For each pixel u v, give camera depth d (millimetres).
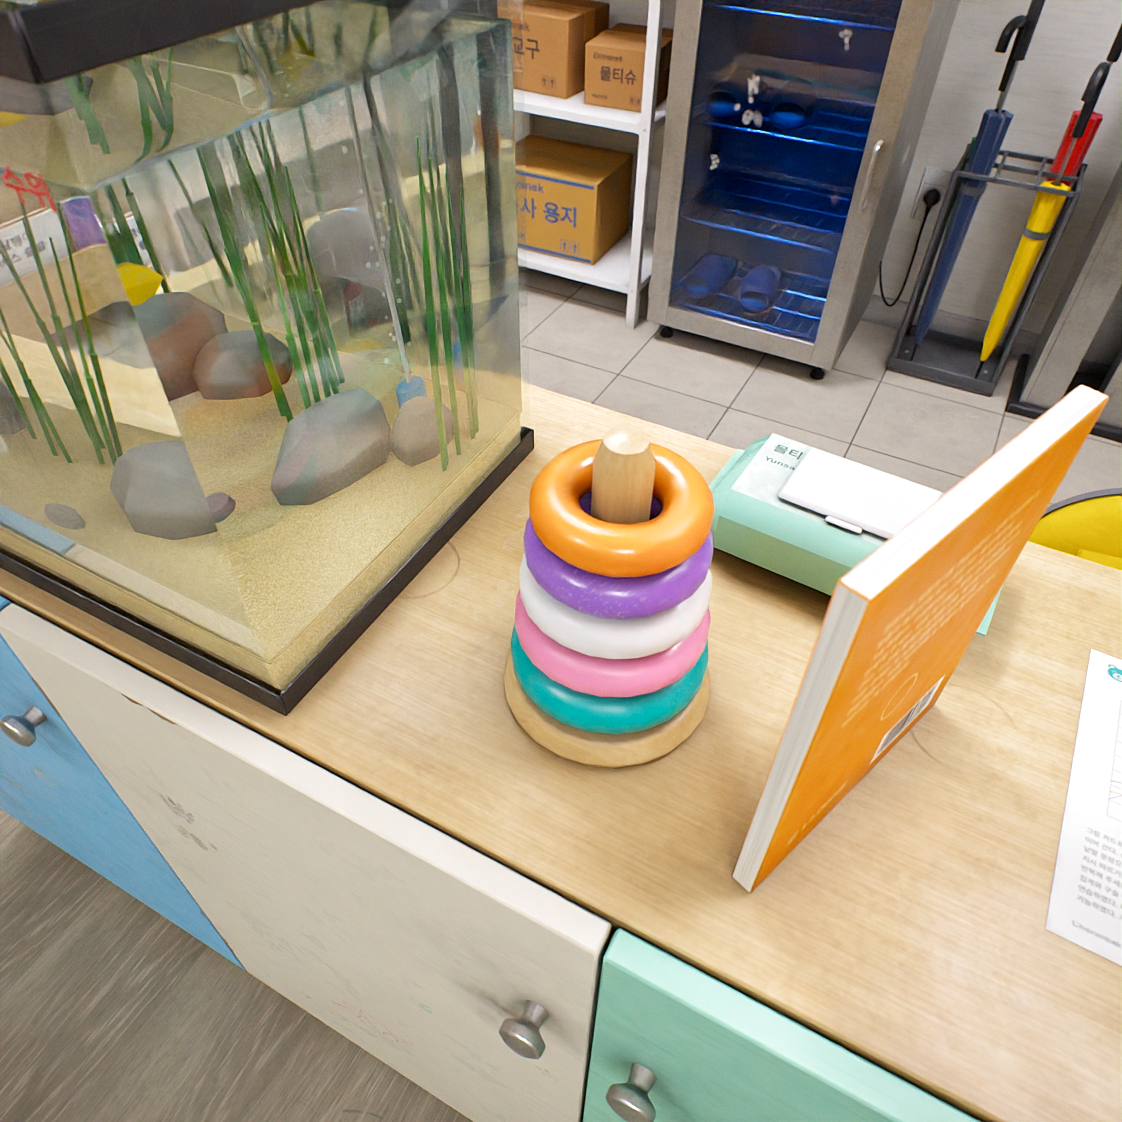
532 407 732
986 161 1769
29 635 545
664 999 402
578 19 1953
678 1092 487
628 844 445
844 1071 374
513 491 650
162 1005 1062
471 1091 811
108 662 531
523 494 648
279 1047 1031
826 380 2114
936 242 2074
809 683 310
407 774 473
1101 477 1852
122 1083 1001
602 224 2248
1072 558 607
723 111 1854
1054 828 456
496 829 450
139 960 1101
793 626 556
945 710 510
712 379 2110
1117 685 525
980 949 409
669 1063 461
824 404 2038
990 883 433
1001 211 2012
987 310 2169
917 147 2011
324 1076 1009
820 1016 387
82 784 769
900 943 411
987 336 2016
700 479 414
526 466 673
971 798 468
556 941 423
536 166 2208
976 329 2203
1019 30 1687
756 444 615
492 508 636
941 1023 386
